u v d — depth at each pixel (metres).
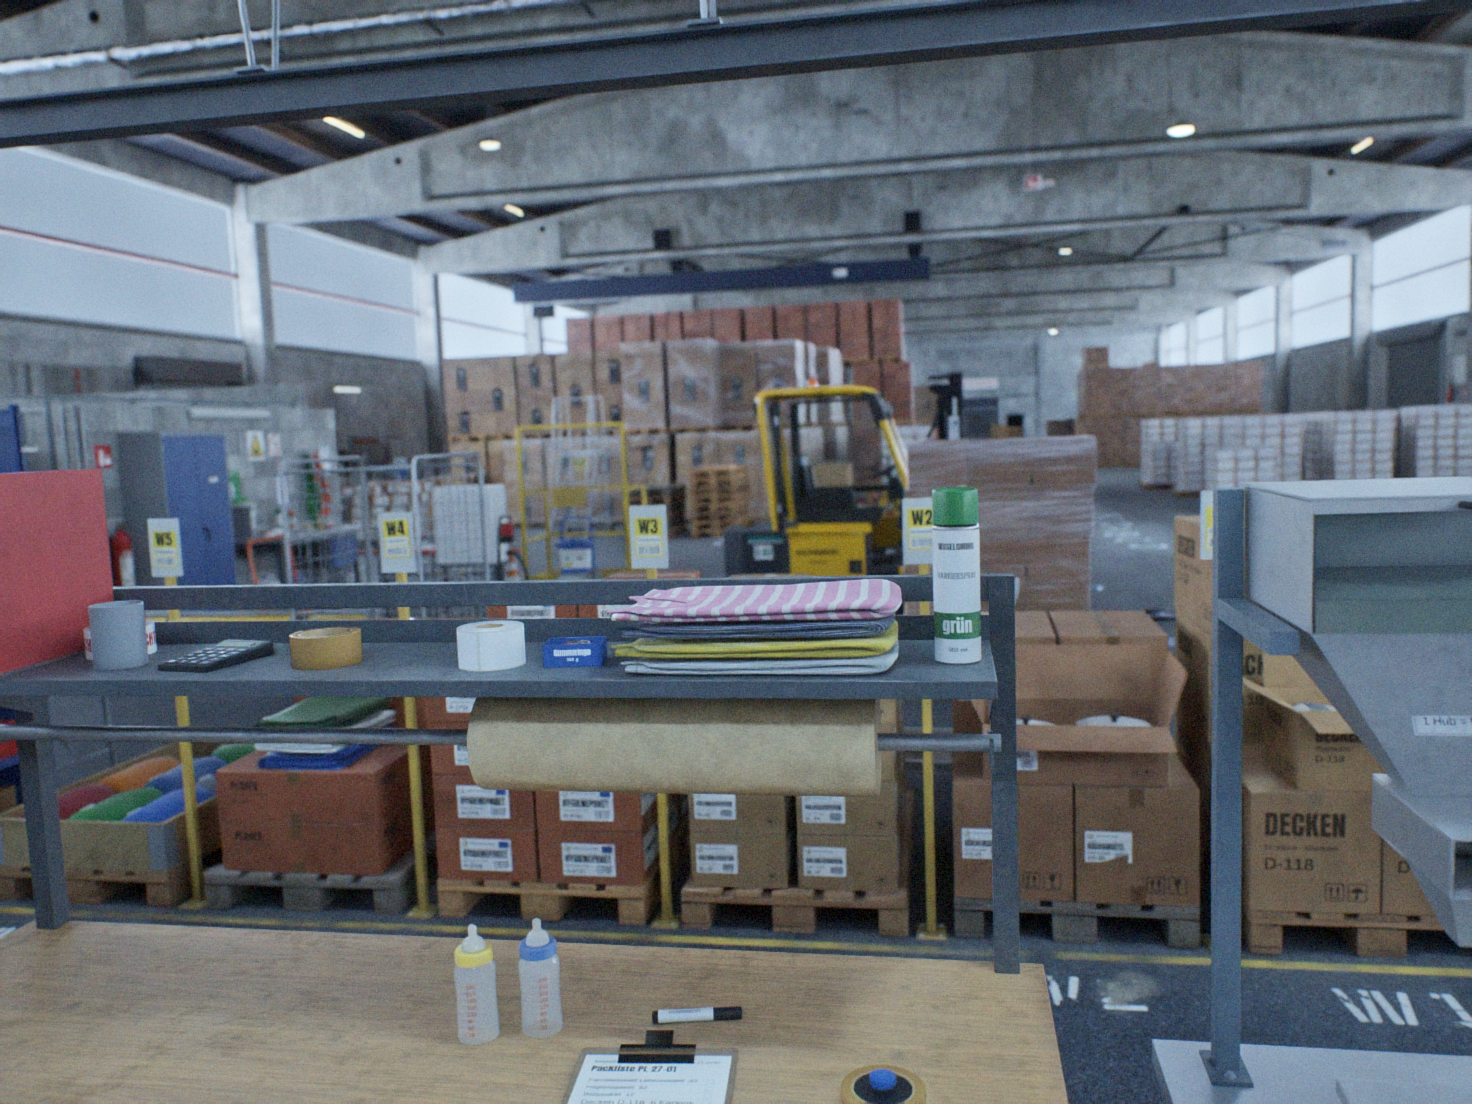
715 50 2.773
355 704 4.716
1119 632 4.449
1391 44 20.377
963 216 30.451
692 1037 1.719
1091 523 7.150
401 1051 1.712
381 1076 1.646
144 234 21.983
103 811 4.666
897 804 4.256
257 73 2.937
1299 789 3.756
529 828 4.258
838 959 1.952
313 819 4.414
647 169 23.099
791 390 9.944
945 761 5.267
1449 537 1.673
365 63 2.883
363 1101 1.585
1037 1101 1.525
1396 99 20.589
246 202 24.539
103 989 1.947
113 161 21.034
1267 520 1.589
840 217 31.016
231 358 24.340
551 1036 1.738
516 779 1.780
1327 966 3.695
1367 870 3.720
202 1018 1.834
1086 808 3.870
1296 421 21.778
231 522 10.988
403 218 29.604
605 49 2.819
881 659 1.589
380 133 23.303
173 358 21.922
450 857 4.323
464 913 4.339
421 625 1.990
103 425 9.950
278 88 2.980
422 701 4.930
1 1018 1.860
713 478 19.147
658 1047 1.667
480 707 1.793
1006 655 1.824
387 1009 1.840
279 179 24.353
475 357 23.935
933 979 1.870
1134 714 4.227
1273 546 1.562
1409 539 1.683
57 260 19.811
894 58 2.707
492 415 23.993
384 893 4.374
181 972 1.999
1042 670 4.304
